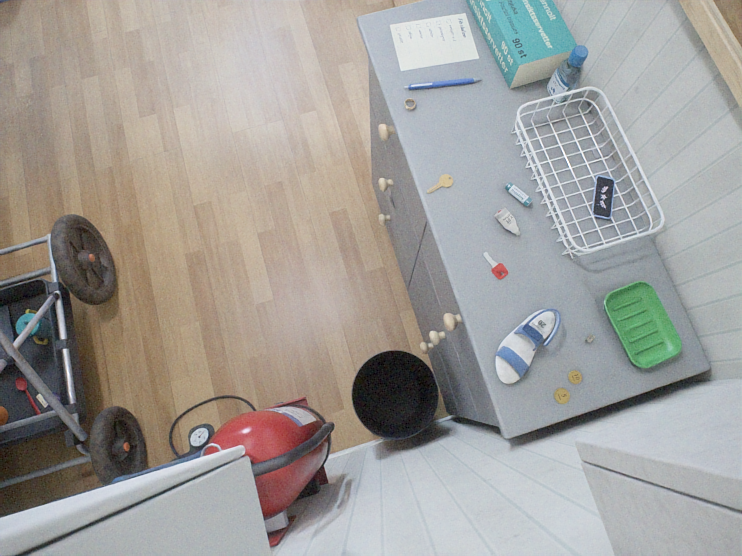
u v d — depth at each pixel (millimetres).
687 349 734
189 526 211
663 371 726
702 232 684
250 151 1765
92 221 1695
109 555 151
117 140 1779
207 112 1808
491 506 477
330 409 1528
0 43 1897
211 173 1742
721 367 722
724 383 695
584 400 715
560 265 770
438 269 931
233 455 301
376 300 1619
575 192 803
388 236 1678
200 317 1605
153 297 1623
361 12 1926
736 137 582
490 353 734
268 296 1624
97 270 1565
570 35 808
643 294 751
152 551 176
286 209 1705
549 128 834
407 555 413
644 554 246
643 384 721
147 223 1692
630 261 771
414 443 1173
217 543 235
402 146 828
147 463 1485
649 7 656
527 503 450
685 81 634
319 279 1639
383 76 862
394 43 880
